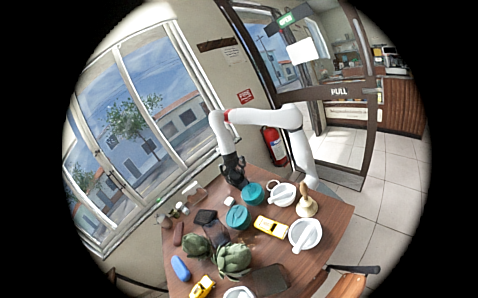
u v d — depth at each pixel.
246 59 0.811
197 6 0.416
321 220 0.312
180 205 0.589
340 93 0.546
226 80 0.772
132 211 0.574
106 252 0.353
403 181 0.514
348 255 0.491
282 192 0.473
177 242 0.441
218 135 0.509
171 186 0.741
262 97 0.988
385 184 0.666
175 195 0.732
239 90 0.850
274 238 0.341
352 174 0.808
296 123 0.396
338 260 0.509
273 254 0.295
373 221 0.545
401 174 0.569
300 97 0.810
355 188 0.843
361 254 0.428
